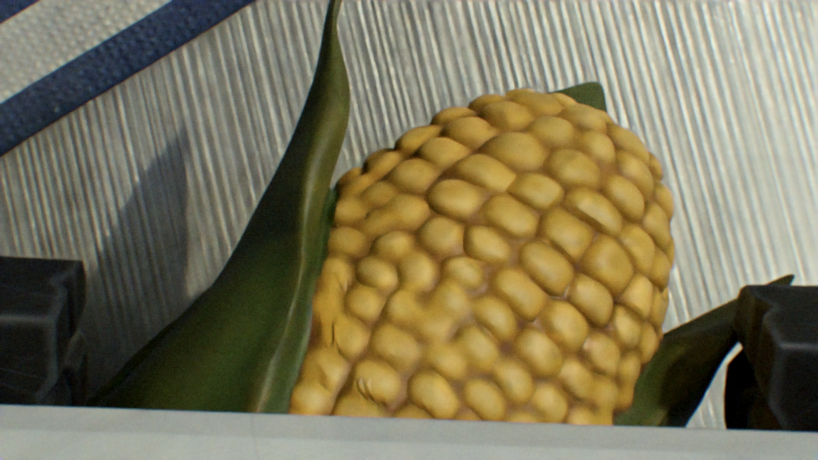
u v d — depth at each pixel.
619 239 0.166
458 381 0.156
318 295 0.159
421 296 0.158
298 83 0.213
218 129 0.213
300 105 0.213
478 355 0.156
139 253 0.211
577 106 0.173
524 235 0.162
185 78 0.213
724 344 0.171
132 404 0.161
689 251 0.211
